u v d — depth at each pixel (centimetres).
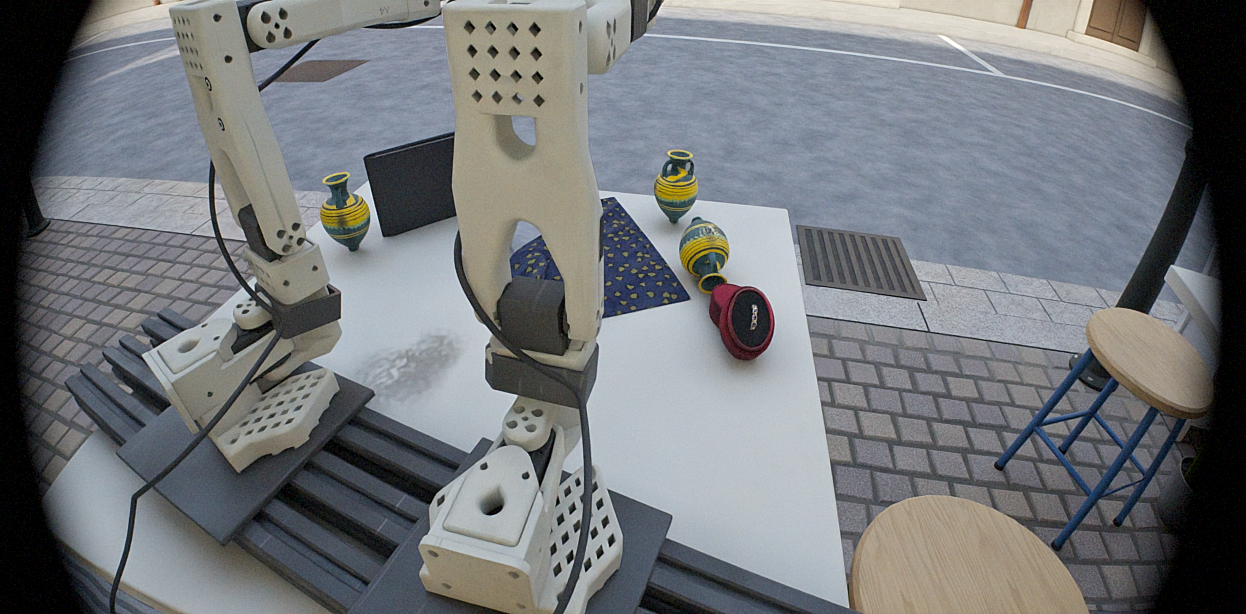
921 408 143.5
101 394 37.8
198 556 30.9
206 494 30.5
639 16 26.3
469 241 23.2
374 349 46.9
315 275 34.0
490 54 18.4
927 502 68.7
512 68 18.5
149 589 28.7
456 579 23.0
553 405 27.5
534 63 18.2
